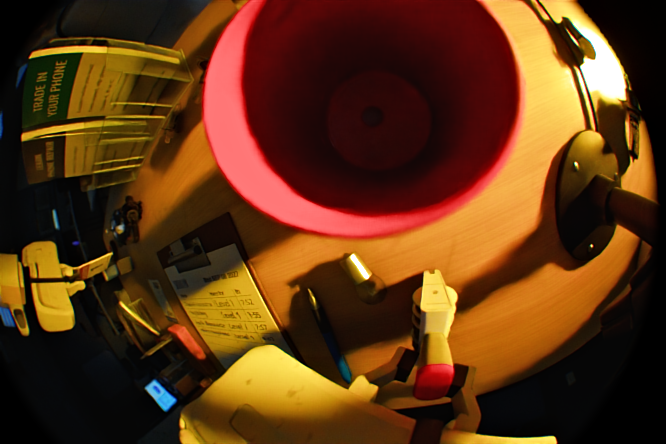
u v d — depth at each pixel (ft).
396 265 0.504
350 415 0.231
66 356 4.910
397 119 0.389
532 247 0.340
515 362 0.398
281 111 0.334
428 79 0.293
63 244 7.828
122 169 0.863
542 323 0.343
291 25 0.219
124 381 7.753
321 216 0.221
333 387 0.286
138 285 1.459
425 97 0.349
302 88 0.352
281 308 0.709
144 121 0.767
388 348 0.580
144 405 6.998
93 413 3.957
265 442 0.196
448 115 0.273
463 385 0.244
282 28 0.219
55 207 7.641
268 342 0.787
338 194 0.287
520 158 0.313
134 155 0.840
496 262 0.393
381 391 0.649
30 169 0.300
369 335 0.594
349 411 0.238
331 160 0.425
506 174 0.339
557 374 1.573
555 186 0.278
